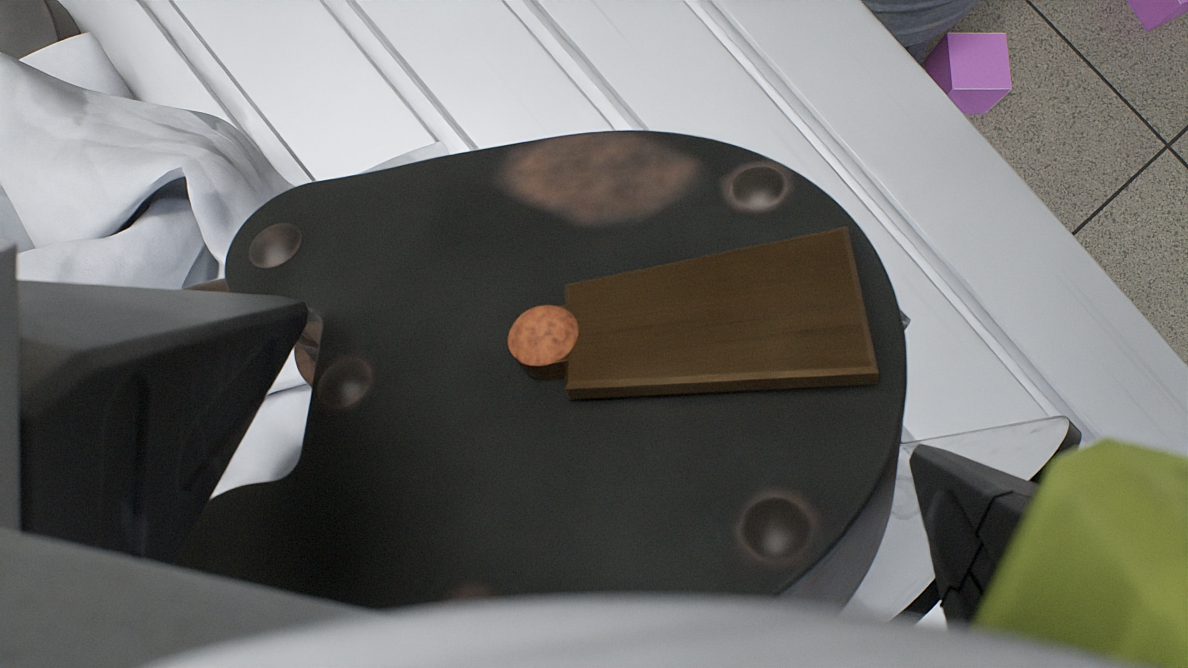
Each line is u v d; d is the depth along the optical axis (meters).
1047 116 1.263
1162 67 1.279
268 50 0.361
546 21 0.370
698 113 0.361
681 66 0.364
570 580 0.096
